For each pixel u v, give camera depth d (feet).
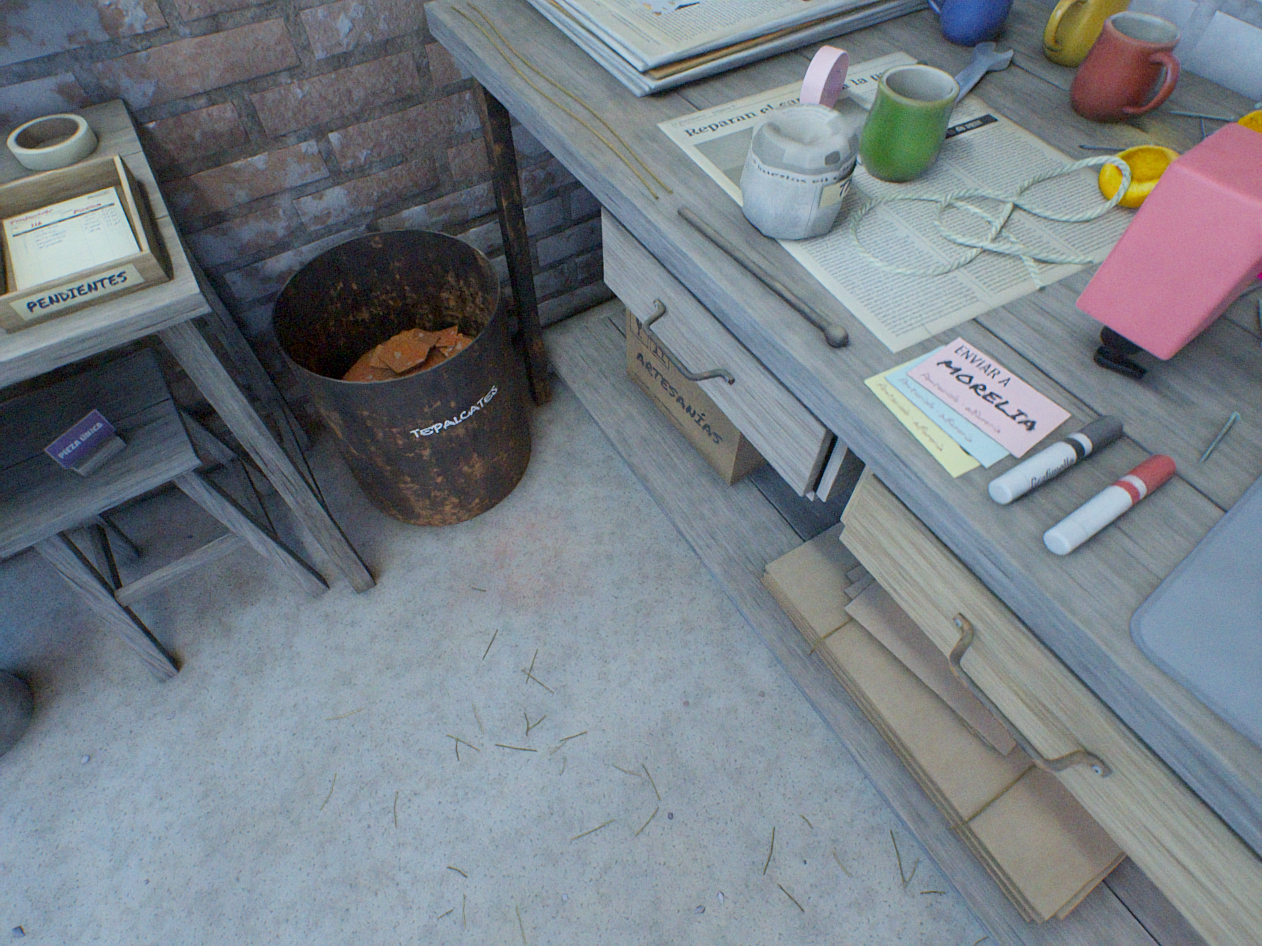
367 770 4.004
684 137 2.618
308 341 4.436
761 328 2.056
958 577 1.937
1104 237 2.262
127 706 4.223
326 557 4.790
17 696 4.099
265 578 4.703
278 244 4.270
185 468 3.439
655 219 2.336
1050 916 2.974
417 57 3.940
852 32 3.091
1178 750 1.428
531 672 4.321
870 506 2.149
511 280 4.579
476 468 4.570
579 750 4.056
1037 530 1.646
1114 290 1.704
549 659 4.367
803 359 1.966
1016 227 2.295
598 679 4.293
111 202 2.795
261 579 4.699
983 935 3.531
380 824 3.843
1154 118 2.668
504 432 4.603
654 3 2.910
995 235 2.231
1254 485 1.700
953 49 2.994
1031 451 1.777
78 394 3.654
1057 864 3.083
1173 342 1.656
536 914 3.599
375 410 3.865
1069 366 1.942
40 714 4.200
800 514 4.344
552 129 2.686
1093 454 1.770
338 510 5.005
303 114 3.824
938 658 3.567
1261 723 1.380
